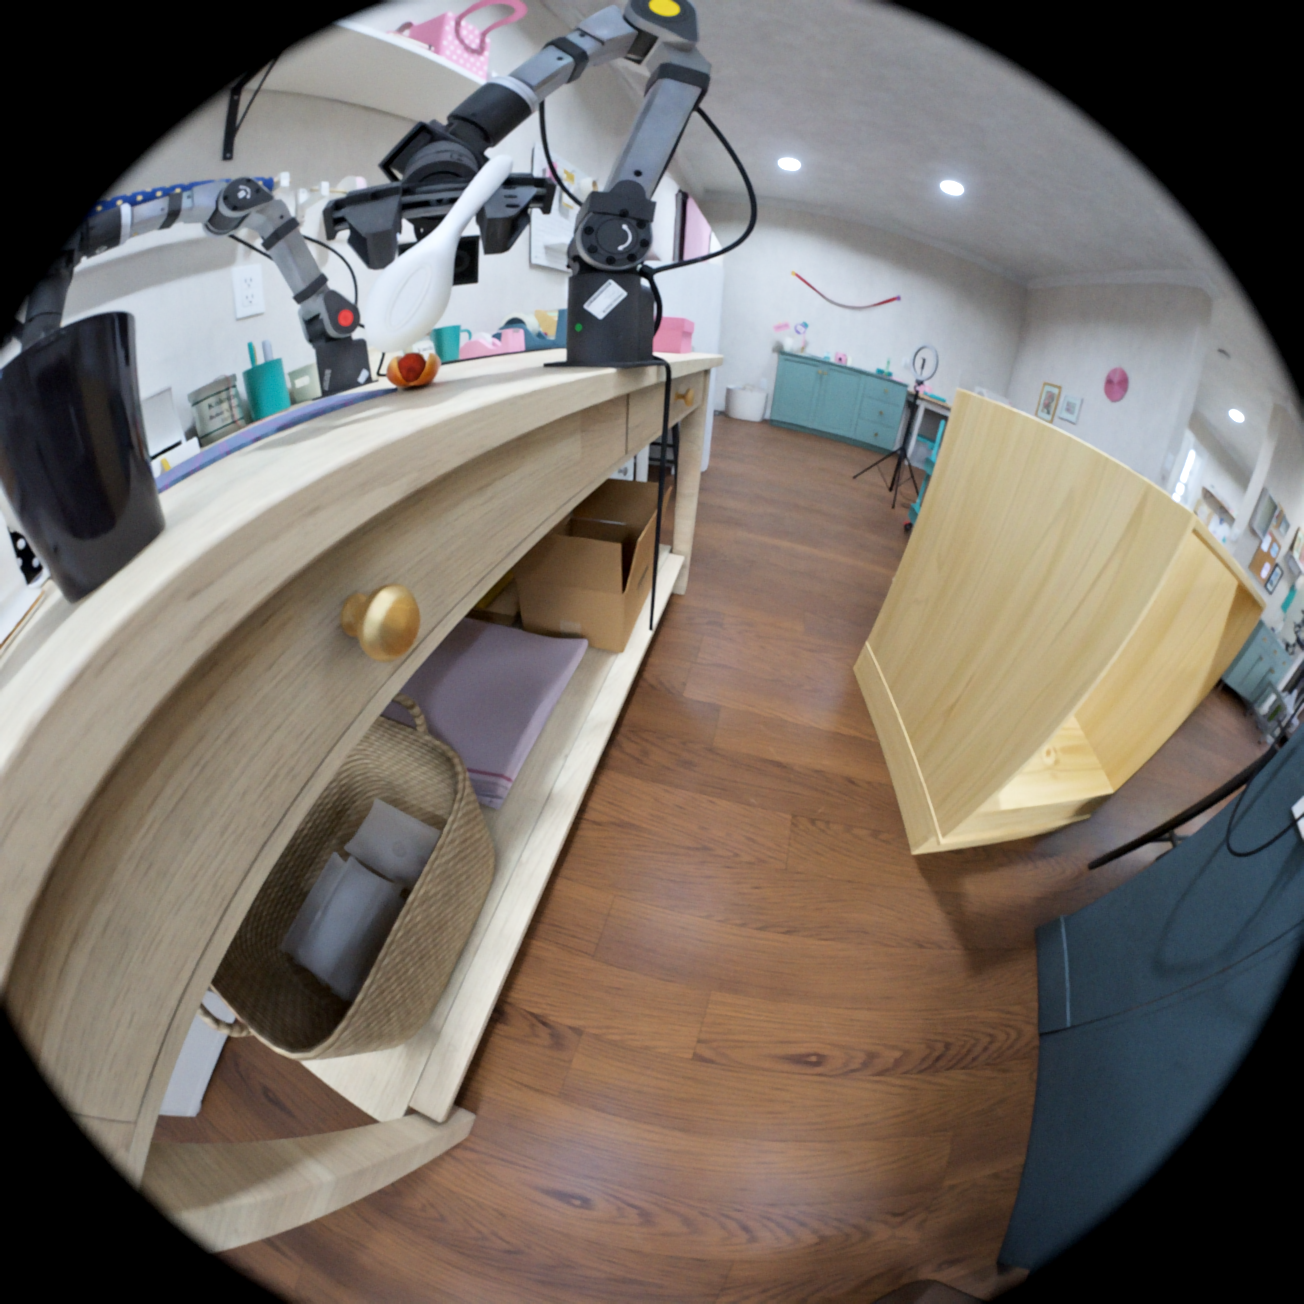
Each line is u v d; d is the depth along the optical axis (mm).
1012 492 488
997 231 1230
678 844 772
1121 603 293
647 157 172
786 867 736
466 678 814
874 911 658
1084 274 968
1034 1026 402
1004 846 722
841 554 1667
